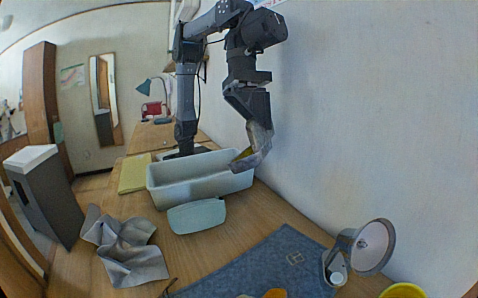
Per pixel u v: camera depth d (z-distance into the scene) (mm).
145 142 834
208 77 799
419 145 147
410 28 115
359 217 245
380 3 137
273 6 332
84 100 1736
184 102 533
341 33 218
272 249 282
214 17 311
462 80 68
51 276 436
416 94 140
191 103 552
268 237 311
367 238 165
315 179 336
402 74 152
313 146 330
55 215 756
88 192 1645
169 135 945
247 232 329
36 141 1145
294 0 276
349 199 265
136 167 560
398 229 174
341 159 274
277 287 205
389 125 188
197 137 910
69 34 1240
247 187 480
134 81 2067
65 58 1348
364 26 178
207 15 331
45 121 1193
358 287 174
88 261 794
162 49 2112
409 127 159
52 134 1349
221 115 724
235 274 232
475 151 62
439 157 119
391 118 183
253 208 402
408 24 115
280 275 227
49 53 1041
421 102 136
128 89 2057
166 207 373
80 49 1450
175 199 378
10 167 445
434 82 111
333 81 261
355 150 247
